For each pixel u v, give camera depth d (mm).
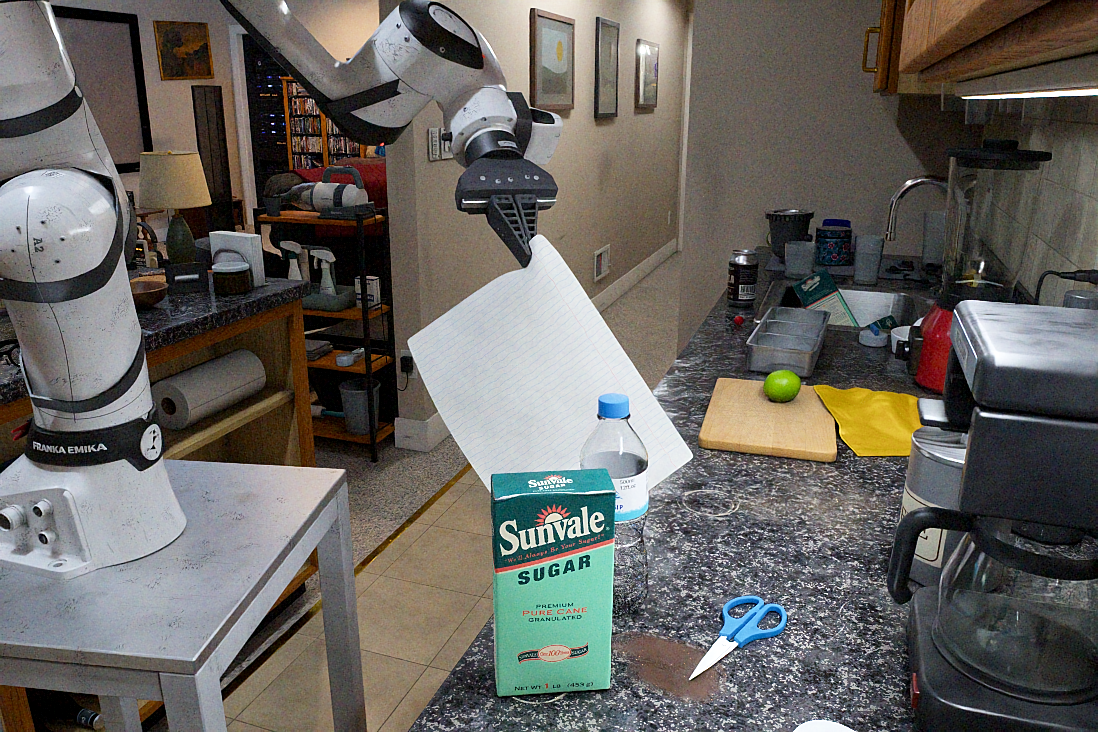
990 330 563
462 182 892
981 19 310
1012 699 587
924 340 1334
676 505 965
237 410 2076
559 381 901
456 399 915
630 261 6322
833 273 2262
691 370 1449
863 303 2079
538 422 913
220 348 2269
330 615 1083
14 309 744
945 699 589
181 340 1739
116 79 7608
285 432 2275
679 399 1308
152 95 8044
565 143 4623
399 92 925
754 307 1895
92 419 800
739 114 2633
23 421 1742
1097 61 339
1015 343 533
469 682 669
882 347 1592
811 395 1282
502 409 907
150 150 8046
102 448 806
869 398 1249
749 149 2653
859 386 1373
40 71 715
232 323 1912
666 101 6928
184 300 1932
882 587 802
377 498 2982
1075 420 507
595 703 646
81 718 1698
